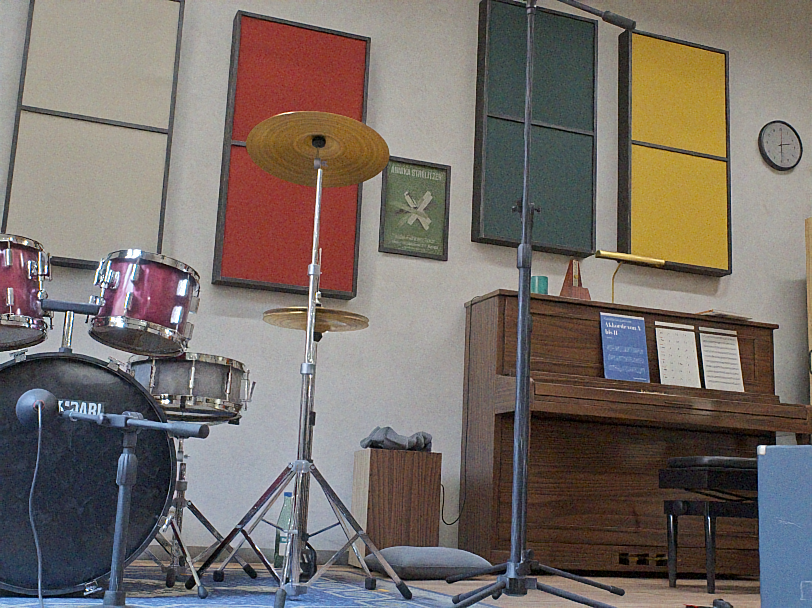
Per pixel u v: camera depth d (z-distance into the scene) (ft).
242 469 14.086
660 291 17.016
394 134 15.755
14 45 13.942
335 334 14.884
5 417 8.176
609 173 17.044
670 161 17.156
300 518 8.849
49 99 13.694
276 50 14.965
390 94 15.845
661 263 15.631
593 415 13.831
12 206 13.306
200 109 14.723
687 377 15.278
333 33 15.310
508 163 16.041
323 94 15.113
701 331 15.646
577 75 16.777
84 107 13.844
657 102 17.258
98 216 13.666
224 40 15.027
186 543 13.661
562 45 16.766
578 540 14.410
